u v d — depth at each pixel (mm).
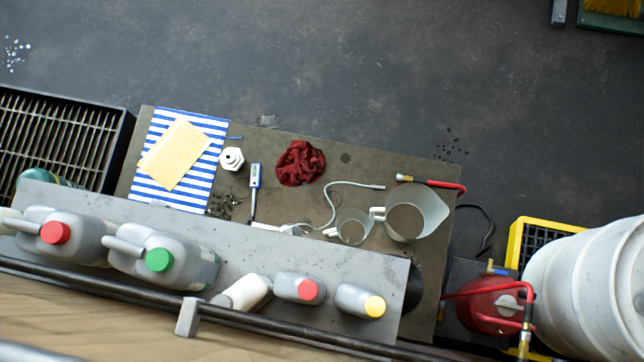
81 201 1270
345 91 2852
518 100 2789
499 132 2754
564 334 2028
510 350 2363
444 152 2745
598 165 2687
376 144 2774
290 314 1183
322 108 2836
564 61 2827
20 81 2970
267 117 2840
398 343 1493
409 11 2943
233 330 1128
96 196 1271
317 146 1847
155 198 1831
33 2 3086
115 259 1038
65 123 2062
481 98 2803
